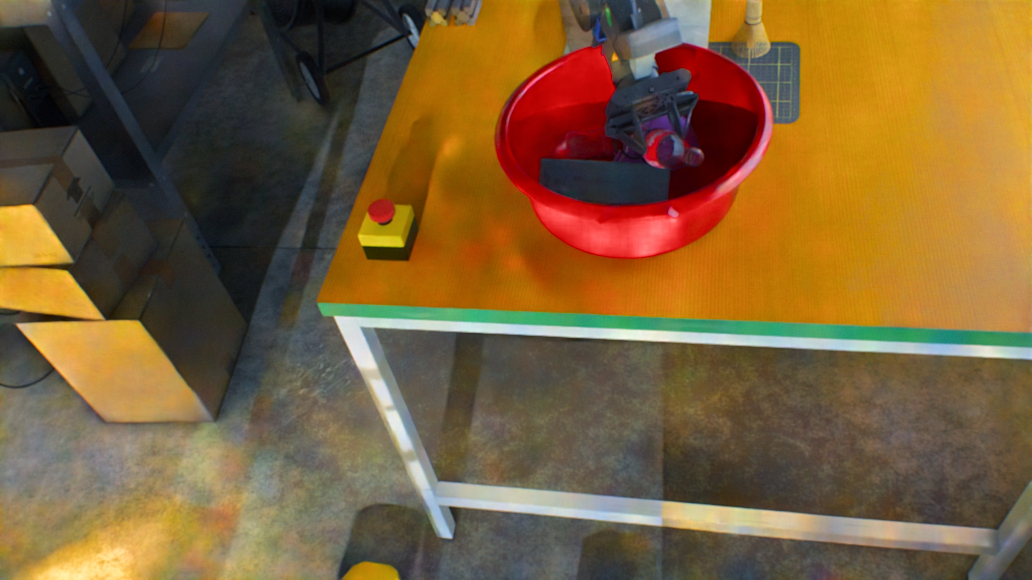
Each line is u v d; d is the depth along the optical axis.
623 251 1.187
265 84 3.151
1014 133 1.280
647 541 1.835
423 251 1.289
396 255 1.272
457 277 1.245
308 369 2.264
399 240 1.244
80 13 2.437
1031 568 1.692
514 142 1.259
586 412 2.062
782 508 1.843
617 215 1.088
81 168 1.790
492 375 2.170
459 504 1.735
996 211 1.188
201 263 2.145
